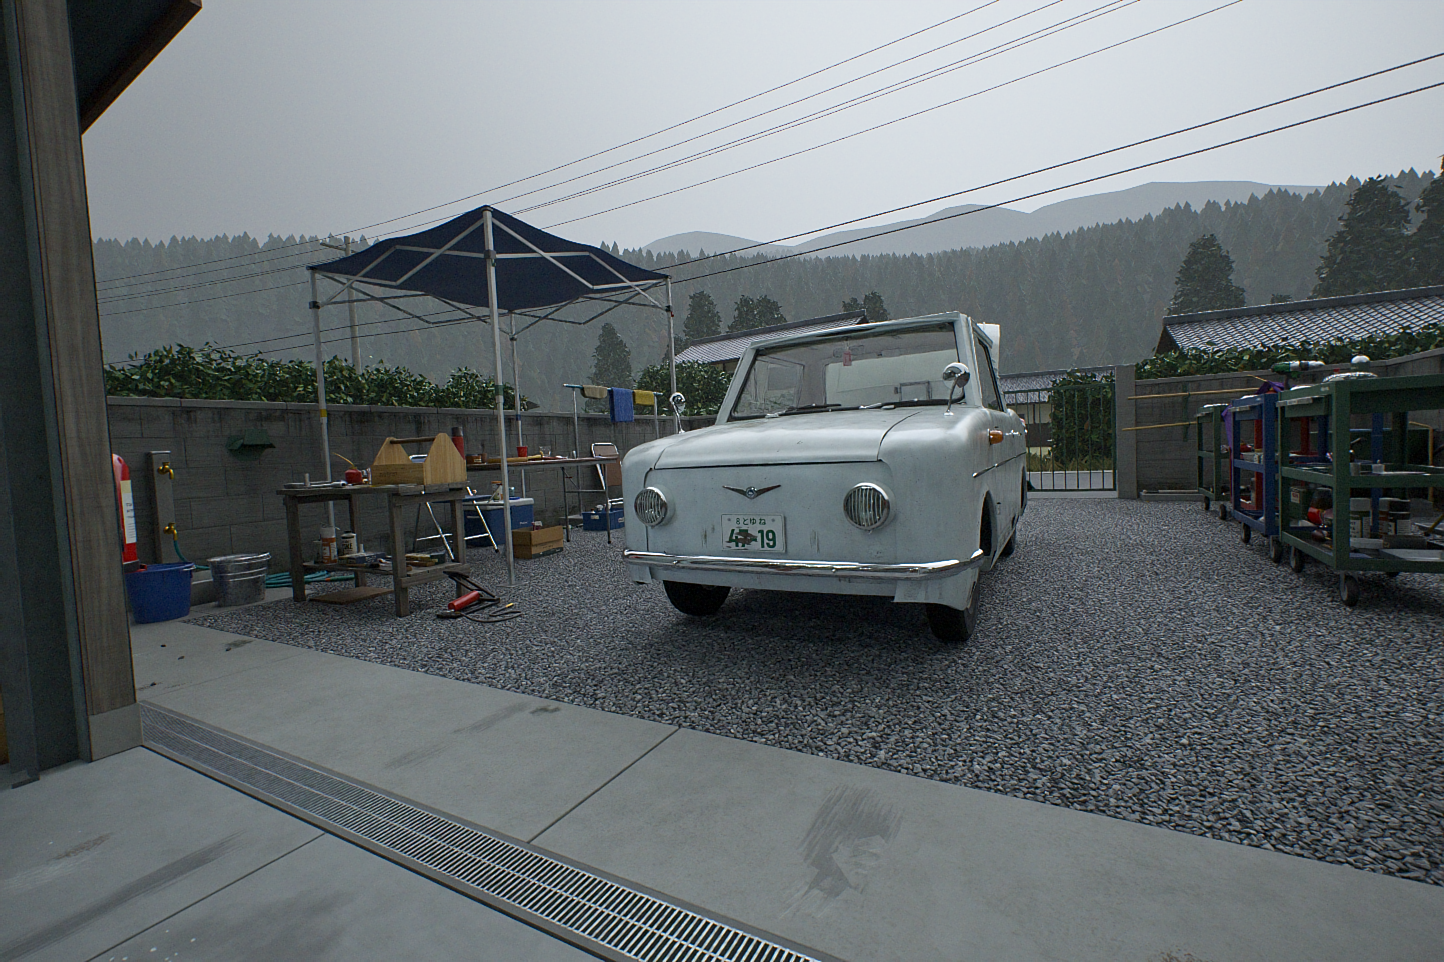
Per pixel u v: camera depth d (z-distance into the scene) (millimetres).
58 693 1605
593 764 1470
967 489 1865
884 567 1816
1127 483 6425
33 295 1573
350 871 1126
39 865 1189
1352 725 1476
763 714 1702
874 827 1177
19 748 1502
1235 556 3407
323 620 2995
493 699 1899
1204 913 930
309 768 1522
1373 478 2298
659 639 2438
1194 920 918
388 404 7659
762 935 932
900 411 2429
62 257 1583
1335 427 2337
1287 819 1141
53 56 1576
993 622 2430
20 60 1531
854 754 1457
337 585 3869
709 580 2168
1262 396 3155
